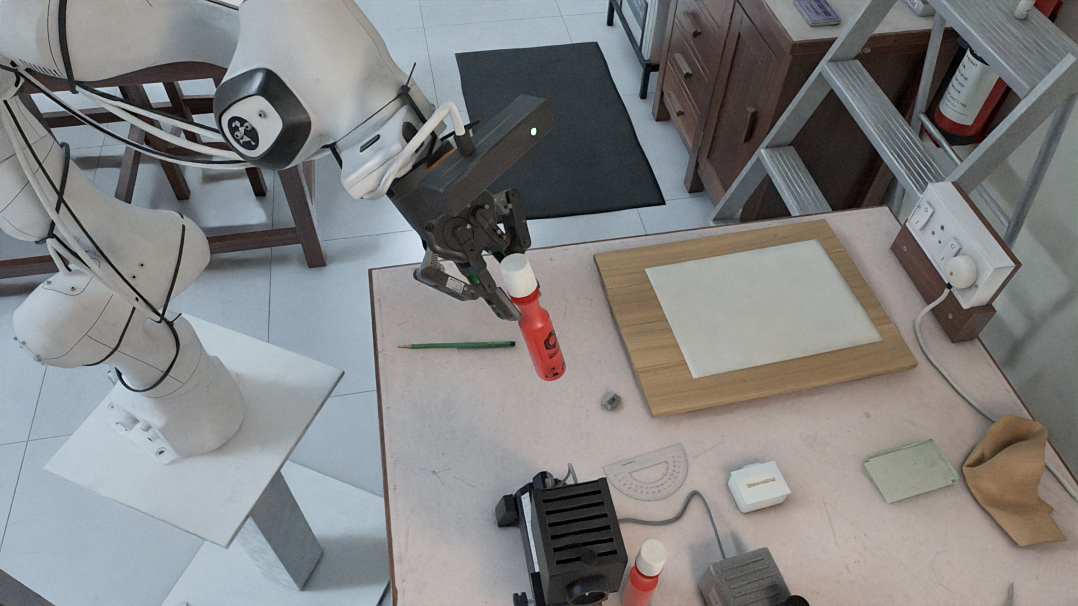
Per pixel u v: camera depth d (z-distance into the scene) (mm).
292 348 2175
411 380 1075
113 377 1267
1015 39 1261
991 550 940
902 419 1054
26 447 1962
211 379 1156
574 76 3030
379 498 1884
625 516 956
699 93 2405
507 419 1039
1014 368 1885
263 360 1322
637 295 1152
